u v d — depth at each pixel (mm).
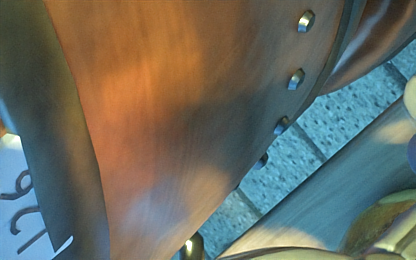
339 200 405
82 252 313
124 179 316
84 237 310
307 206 423
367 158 379
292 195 427
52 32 270
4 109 268
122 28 289
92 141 297
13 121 270
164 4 298
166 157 329
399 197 365
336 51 411
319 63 405
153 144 319
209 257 1898
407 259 195
